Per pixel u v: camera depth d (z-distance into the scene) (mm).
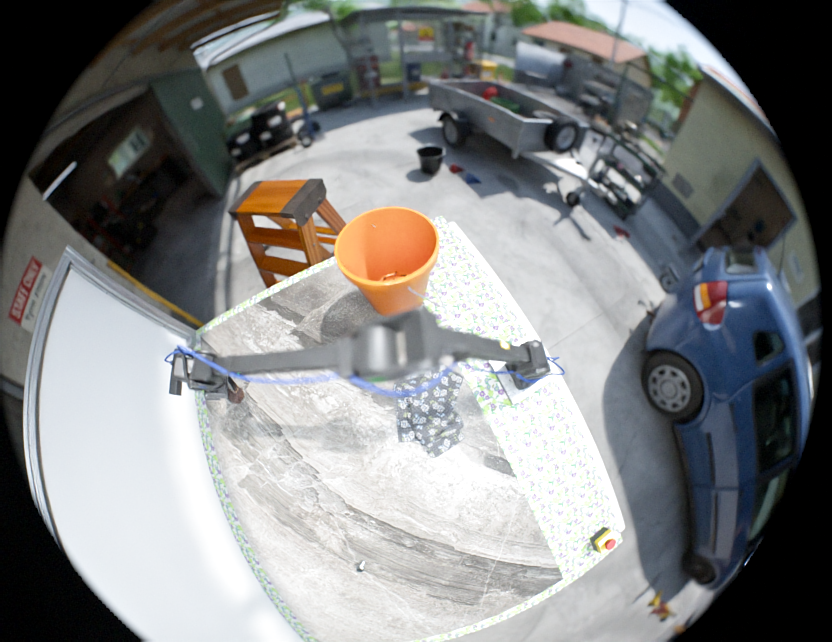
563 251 1897
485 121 2011
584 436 585
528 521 498
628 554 775
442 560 472
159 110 1071
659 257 1847
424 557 481
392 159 2605
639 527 868
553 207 2140
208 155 2286
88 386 234
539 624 643
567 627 538
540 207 2138
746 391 386
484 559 461
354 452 622
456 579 438
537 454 583
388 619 371
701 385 777
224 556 386
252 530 507
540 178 2362
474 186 2292
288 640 248
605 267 1812
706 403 702
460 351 335
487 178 2352
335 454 621
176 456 477
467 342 346
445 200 2208
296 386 708
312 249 1063
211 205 2729
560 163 1862
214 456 614
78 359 217
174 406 574
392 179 2410
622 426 1267
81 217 1701
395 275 835
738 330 473
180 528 318
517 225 2036
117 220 2030
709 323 681
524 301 1722
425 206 2184
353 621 363
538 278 1795
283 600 385
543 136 1788
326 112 3841
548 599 768
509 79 5223
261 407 683
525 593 378
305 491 575
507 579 417
